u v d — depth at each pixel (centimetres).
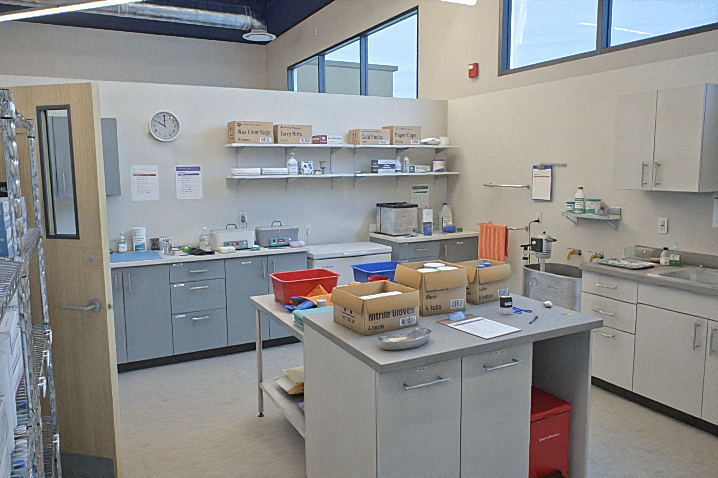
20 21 950.1
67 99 238.1
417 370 207.3
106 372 250.8
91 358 252.0
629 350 362.0
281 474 287.1
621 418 346.3
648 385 351.4
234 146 499.6
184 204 491.9
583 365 259.6
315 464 261.4
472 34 569.0
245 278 463.8
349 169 565.4
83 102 236.3
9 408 123.8
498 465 232.9
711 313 313.2
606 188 438.0
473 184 583.2
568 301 419.2
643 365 353.6
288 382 333.2
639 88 407.2
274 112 521.7
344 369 224.9
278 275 346.3
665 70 388.7
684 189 350.2
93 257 244.8
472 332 231.2
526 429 238.5
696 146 341.7
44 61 972.9
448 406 216.4
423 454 213.1
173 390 396.9
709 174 346.6
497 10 534.2
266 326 477.2
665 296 337.2
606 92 432.3
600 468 289.7
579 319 250.2
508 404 231.8
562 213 461.7
